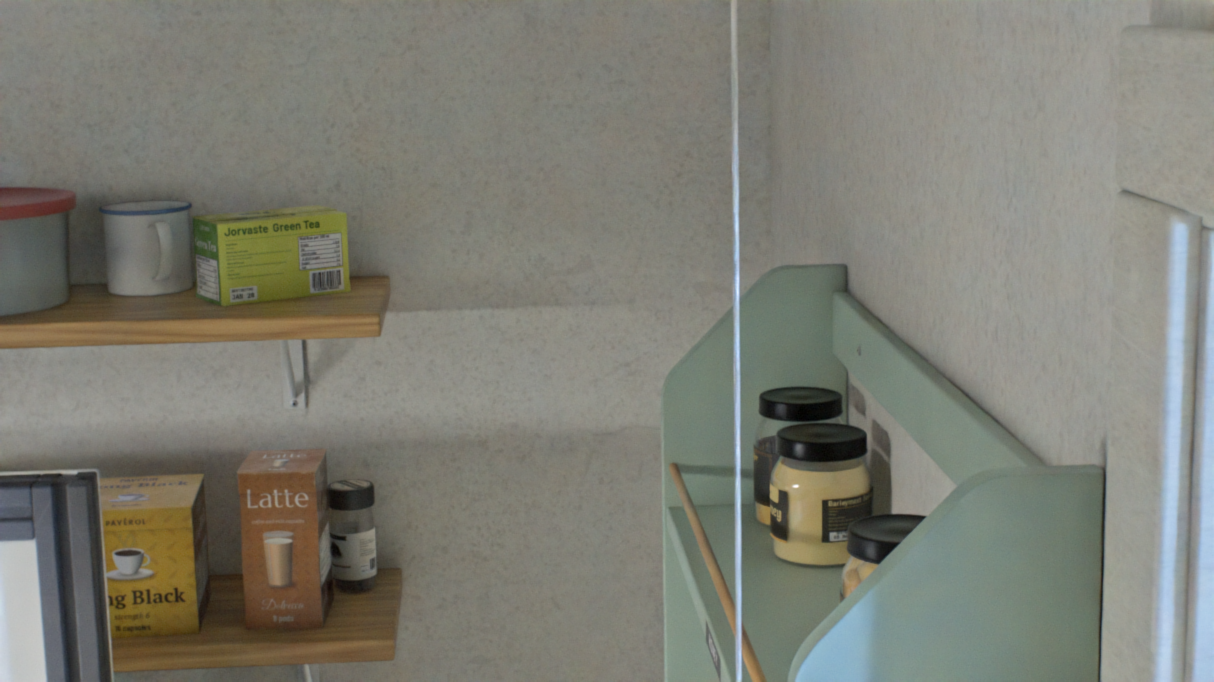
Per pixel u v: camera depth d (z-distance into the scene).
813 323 1.560
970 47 1.154
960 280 1.196
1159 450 0.807
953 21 1.193
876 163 1.436
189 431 1.963
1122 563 0.857
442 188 1.934
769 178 1.955
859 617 0.927
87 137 1.901
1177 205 0.777
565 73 1.922
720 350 1.558
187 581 1.801
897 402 1.323
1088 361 0.948
